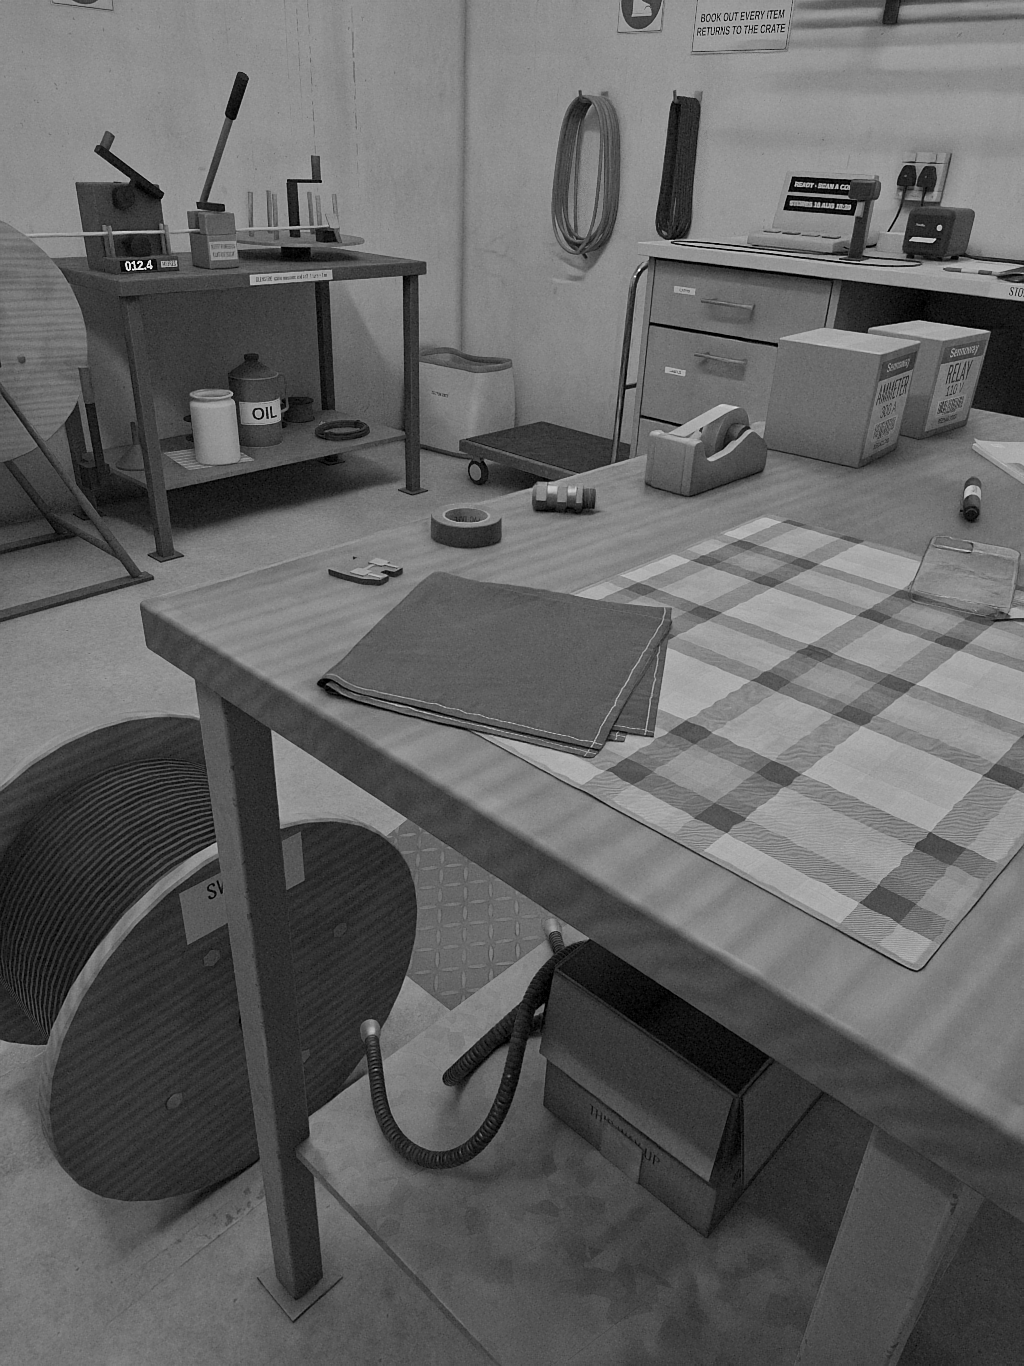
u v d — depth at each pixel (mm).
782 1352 843
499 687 615
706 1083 846
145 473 2907
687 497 987
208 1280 1126
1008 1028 394
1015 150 2701
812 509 969
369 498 3602
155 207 2773
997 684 653
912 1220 426
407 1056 1100
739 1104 838
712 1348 843
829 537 895
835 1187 980
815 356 1086
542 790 528
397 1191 958
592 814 510
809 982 412
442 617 704
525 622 700
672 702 615
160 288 2686
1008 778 553
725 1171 885
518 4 3614
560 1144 1010
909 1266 436
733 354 2830
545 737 569
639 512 940
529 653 657
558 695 609
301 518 3386
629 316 3067
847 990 409
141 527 3249
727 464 1016
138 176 2678
